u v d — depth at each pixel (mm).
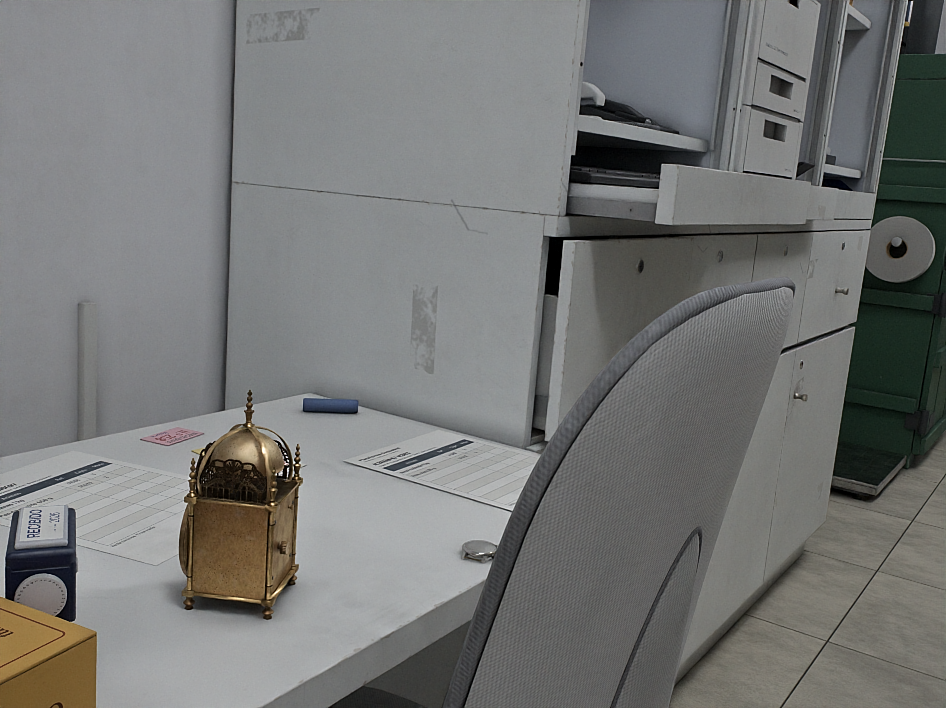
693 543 627
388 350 1426
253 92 1528
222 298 1633
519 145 1258
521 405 1301
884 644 2428
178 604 777
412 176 1365
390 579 854
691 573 638
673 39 1763
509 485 1135
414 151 1358
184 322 1574
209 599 789
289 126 1491
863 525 3307
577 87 1220
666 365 507
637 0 1795
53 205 1348
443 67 1314
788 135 1996
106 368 1465
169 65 1467
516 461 1232
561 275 1245
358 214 1430
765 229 1971
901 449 4060
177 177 1514
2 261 1300
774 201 1495
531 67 1235
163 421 1573
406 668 1475
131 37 1406
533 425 1332
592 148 1881
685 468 566
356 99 1408
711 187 1259
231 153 1596
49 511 670
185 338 1581
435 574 871
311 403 1389
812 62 2230
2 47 1253
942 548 3147
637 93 1815
